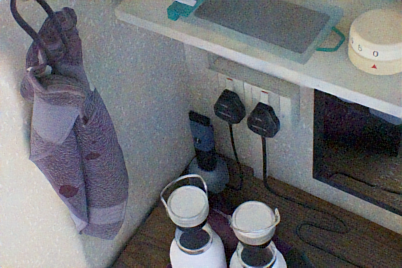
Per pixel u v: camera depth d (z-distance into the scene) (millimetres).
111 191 886
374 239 1090
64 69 744
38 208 912
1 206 846
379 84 707
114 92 978
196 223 812
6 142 814
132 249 1130
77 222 937
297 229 1111
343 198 1131
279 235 1114
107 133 822
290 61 748
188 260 869
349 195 1116
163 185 1212
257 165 1185
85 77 762
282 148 1138
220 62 1063
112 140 836
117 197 903
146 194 1167
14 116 810
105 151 833
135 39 980
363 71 723
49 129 762
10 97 794
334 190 1130
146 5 855
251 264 925
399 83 705
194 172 1179
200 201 821
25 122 831
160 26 824
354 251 1079
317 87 732
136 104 1042
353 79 717
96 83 932
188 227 822
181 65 1125
